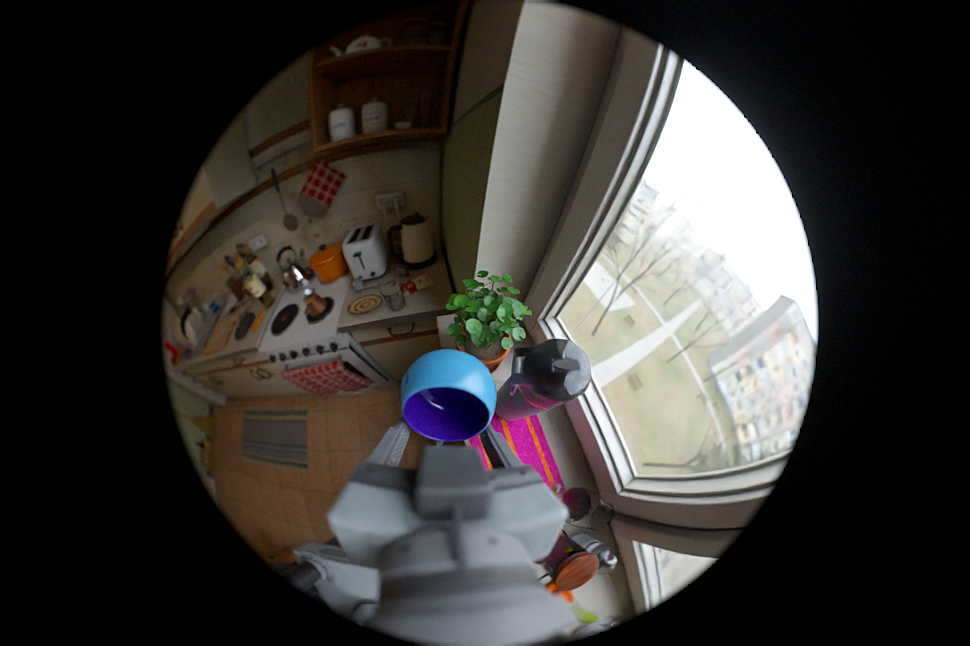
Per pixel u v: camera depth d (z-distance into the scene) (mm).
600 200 178
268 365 475
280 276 570
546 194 246
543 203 261
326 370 520
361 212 629
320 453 691
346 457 752
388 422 995
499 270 374
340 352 561
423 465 57
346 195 524
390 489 52
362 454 805
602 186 165
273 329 404
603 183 162
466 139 250
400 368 976
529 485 69
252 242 336
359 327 524
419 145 483
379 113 236
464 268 458
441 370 140
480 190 241
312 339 447
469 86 158
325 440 765
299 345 437
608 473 211
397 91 235
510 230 295
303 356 488
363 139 272
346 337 560
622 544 114
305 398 885
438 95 305
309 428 765
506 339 284
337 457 727
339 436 824
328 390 656
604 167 148
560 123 139
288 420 714
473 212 298
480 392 143
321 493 507
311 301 446
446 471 55
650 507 106
